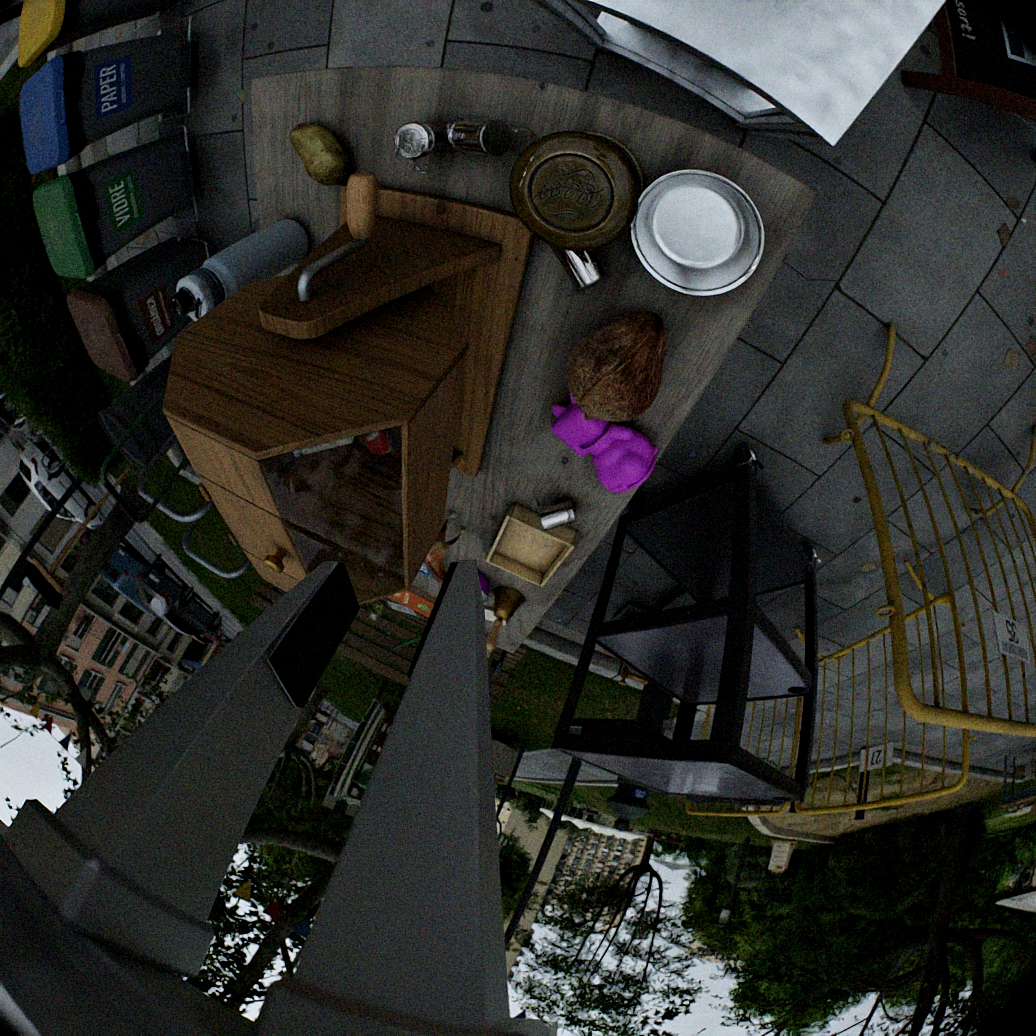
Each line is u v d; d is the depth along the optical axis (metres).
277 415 0.285
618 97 0.689
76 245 0.770
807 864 7.134
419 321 0.373
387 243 0.390
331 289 0.325
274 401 0.292
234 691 0.058
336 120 0.355
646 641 1.262
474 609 0.074
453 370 0.358
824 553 1.544
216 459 0.297
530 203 0.326
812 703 1.139
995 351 0.617
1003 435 0.750
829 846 6.443
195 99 0.827
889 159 0.481
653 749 0.892
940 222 0.506
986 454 0.837
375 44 0.678
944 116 0.276
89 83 0.372
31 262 1.397
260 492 0.308
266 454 0.269
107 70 0.391
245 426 0.275
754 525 1.114
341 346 0.337
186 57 0.580
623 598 2.409
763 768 0.816
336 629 0.089
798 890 6.501
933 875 3.430
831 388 1.046
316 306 0.307
